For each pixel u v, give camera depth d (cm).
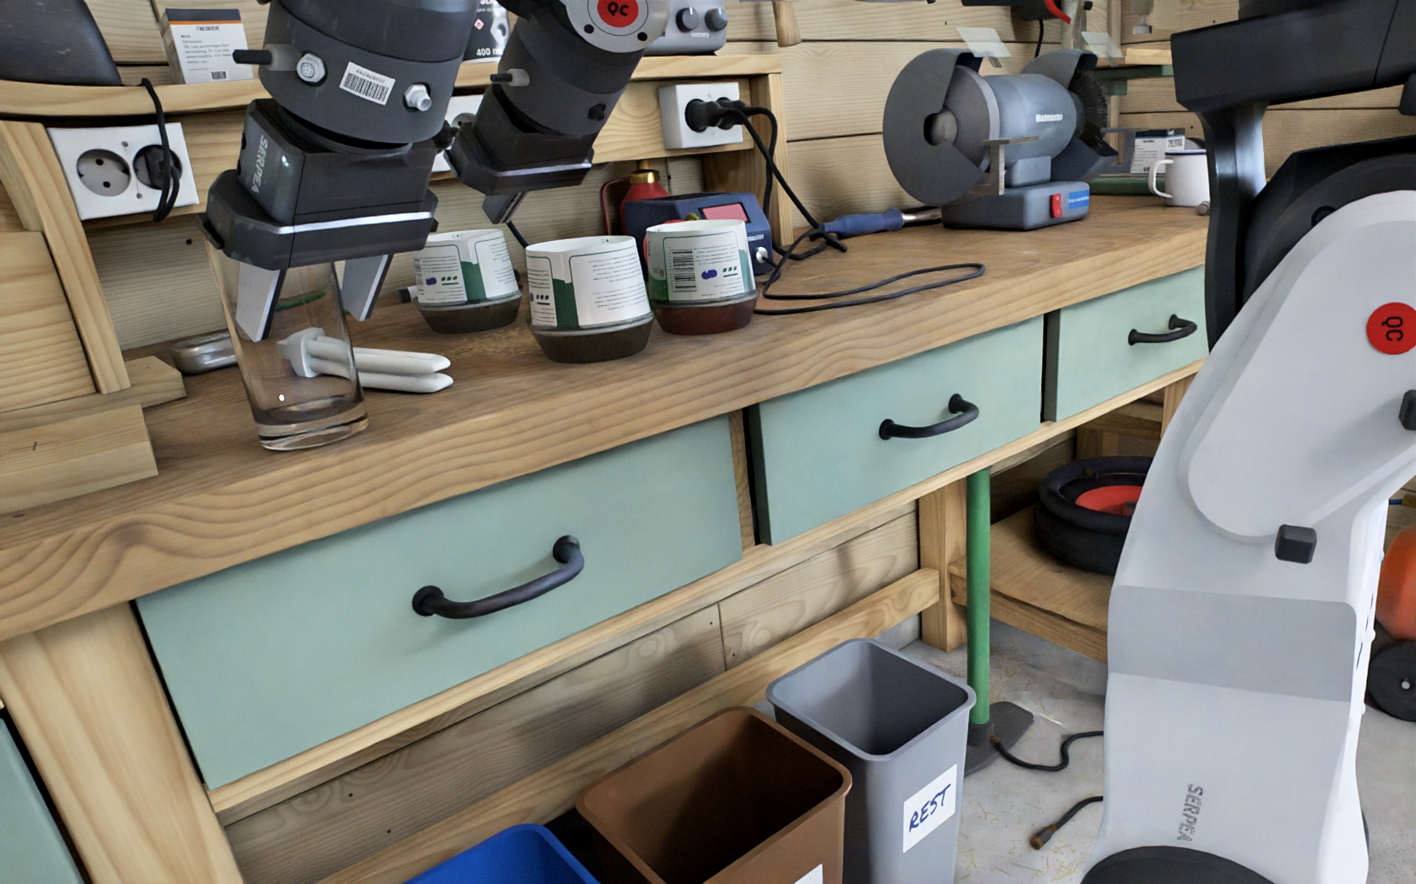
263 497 49.0
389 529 56.6
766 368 70.5
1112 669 44.7
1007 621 177.8
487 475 57.3
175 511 46.1
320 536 51.5
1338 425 31.8
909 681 131.5
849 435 82.1
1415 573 152.1
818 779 113.4
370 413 59.0
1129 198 152.6
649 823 117.1
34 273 59.6
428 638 60.0
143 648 49.8
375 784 122.6
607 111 67.6
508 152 68.1
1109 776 47.1
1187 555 37.7
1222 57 32.1
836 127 149.4
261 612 52.6
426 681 60.6
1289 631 37.1
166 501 46.0
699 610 154.3
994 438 97.1
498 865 103.5
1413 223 28.3
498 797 130.9
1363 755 151.1
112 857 50.9
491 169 68.9
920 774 117.4
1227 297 36.2
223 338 77.2
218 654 51.4
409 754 125.0
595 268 65.1
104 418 55.9
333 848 120.4
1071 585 172.6
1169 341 109.5
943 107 115.3
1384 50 29.0
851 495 84.2
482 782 133.7
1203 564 37.4
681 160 131.7
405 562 57.8
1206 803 44.2
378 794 123.2
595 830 106.7
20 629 42.5
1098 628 160.8
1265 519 34.4
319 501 51.0
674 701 149.9
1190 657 41.3
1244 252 36.5
